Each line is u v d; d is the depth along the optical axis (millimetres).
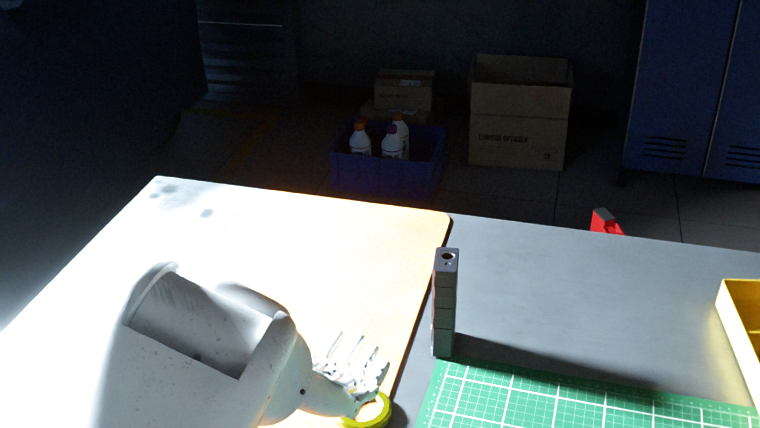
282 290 906
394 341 823
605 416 719
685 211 2579
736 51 2308
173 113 2860
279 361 380
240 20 3268
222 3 3246
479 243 981
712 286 885
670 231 2478
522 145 2813
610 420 714
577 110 3118
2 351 827
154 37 2624
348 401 596
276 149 3073
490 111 2759
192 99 2958
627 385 756
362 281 916
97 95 2311
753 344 765
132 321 374
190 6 2853
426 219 1028
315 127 3234
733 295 844
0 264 1957
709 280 896
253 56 3346
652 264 928
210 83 3494
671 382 755
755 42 2273
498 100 2721
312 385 551
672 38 2349
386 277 921
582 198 2674
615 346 806
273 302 463
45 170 2087
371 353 678
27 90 1949
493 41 3058
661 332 821
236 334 383
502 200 2681
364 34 3207
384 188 2704
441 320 775
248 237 1005
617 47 2918
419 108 2993
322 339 829
